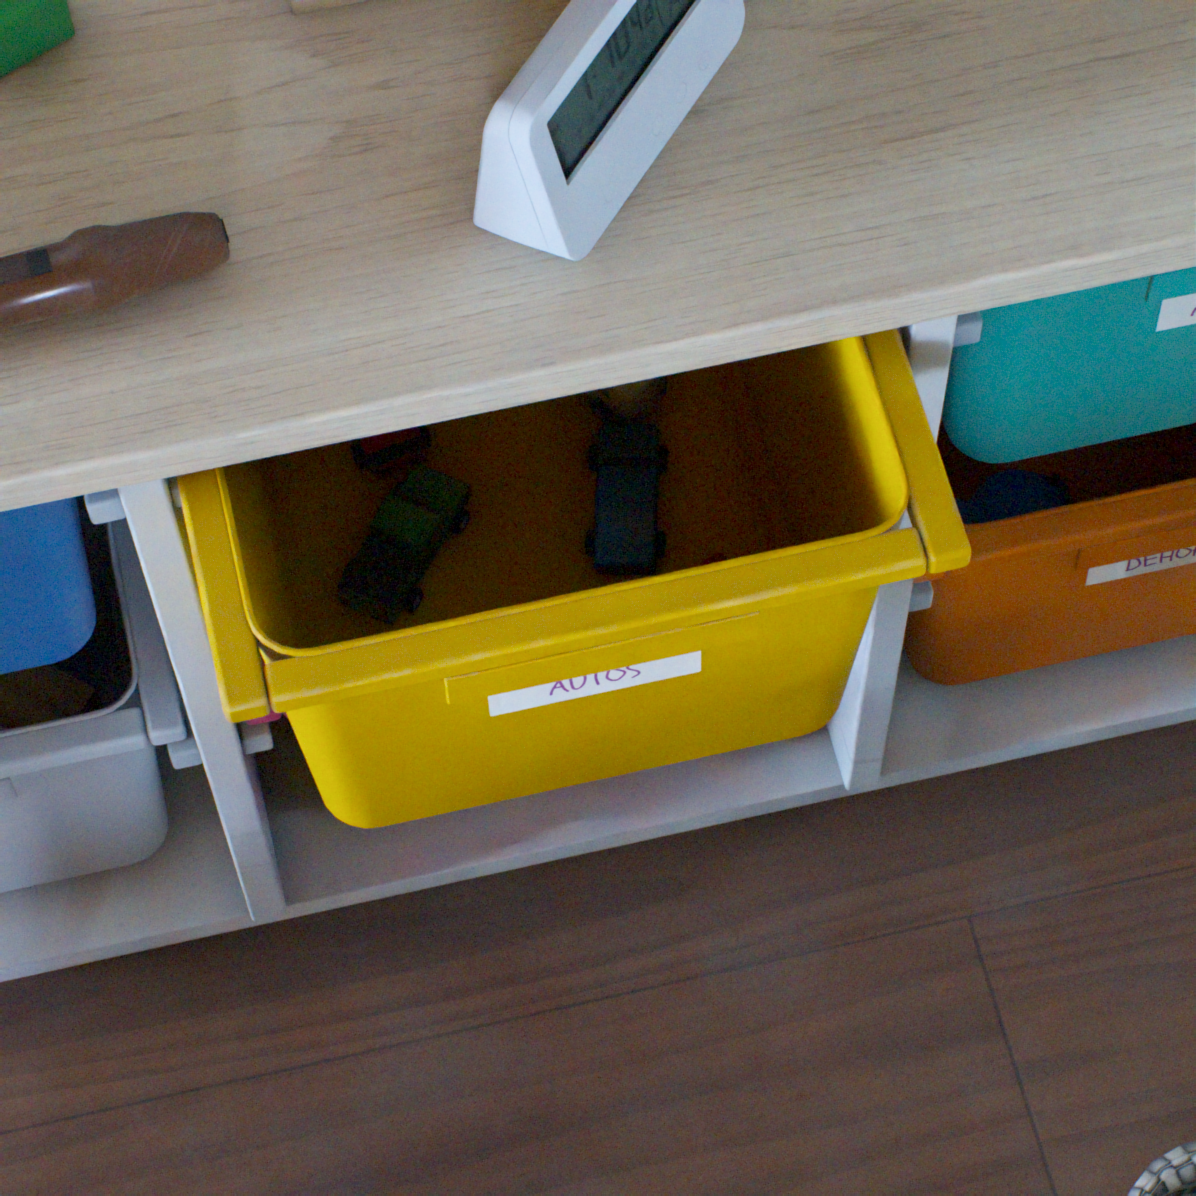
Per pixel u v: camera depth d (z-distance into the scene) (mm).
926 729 1584
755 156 1175
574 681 1195
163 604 1230
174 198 1170
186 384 1131
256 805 1421
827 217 1161
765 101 1187
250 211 1166
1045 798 1637
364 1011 1587
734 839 1629
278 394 1128
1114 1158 1545
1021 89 1188
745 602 1129
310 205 1167
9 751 1357
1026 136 1177
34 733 1361
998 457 1370
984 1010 1583
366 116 1186
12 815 1446
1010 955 1596
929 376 1210
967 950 1598
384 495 1374
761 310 1142
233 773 1382
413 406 1131
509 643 1121
